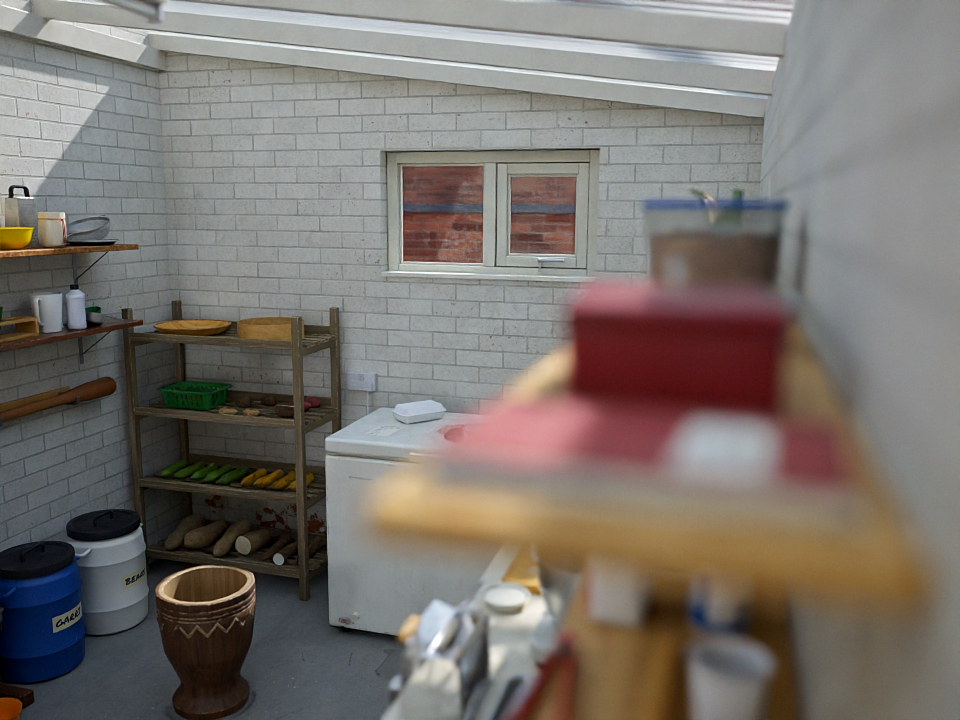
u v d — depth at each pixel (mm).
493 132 3688
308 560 3850
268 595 3910
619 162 3558
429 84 3734
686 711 791
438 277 3856
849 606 535
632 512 399
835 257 748
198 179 4135
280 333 3778
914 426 400
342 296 4018
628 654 892
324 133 3911
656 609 993
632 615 943
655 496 401
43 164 3453
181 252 4229
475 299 3834
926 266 394
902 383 433
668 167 3505
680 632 939
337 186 3935
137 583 3584
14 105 3299
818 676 699
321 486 3992
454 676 1385
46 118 3455
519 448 447
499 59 2871
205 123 4076
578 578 1554
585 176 3688
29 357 3439
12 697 3014
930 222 391
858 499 398
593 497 406
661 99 3411
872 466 474
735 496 389
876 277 529
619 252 3618
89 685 3164
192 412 3865
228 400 4219
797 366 779
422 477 426
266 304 4140
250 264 4130
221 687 2978
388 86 3788
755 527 381
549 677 834
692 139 3461
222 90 4022
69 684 3170
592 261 3727
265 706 3039
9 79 3270
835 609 624
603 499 405
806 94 1199
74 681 3190
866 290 566
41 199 3453
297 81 3907
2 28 3179
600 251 3640
